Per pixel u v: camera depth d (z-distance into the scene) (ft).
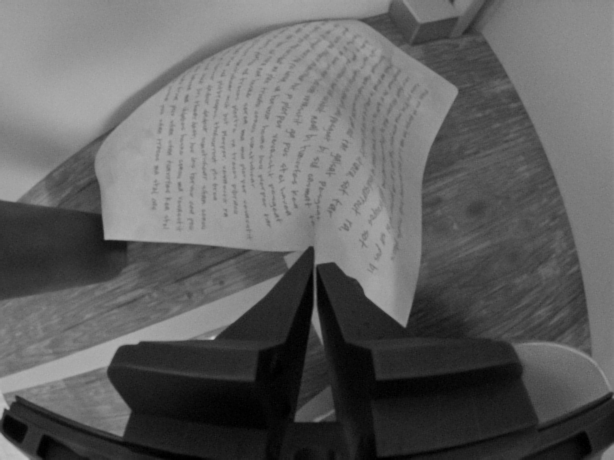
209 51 0.680
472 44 0.768
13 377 0.776
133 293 0.772
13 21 0.268
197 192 0.621
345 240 0.381
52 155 0.715
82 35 0.417
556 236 0.752
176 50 0.618
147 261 0.773
